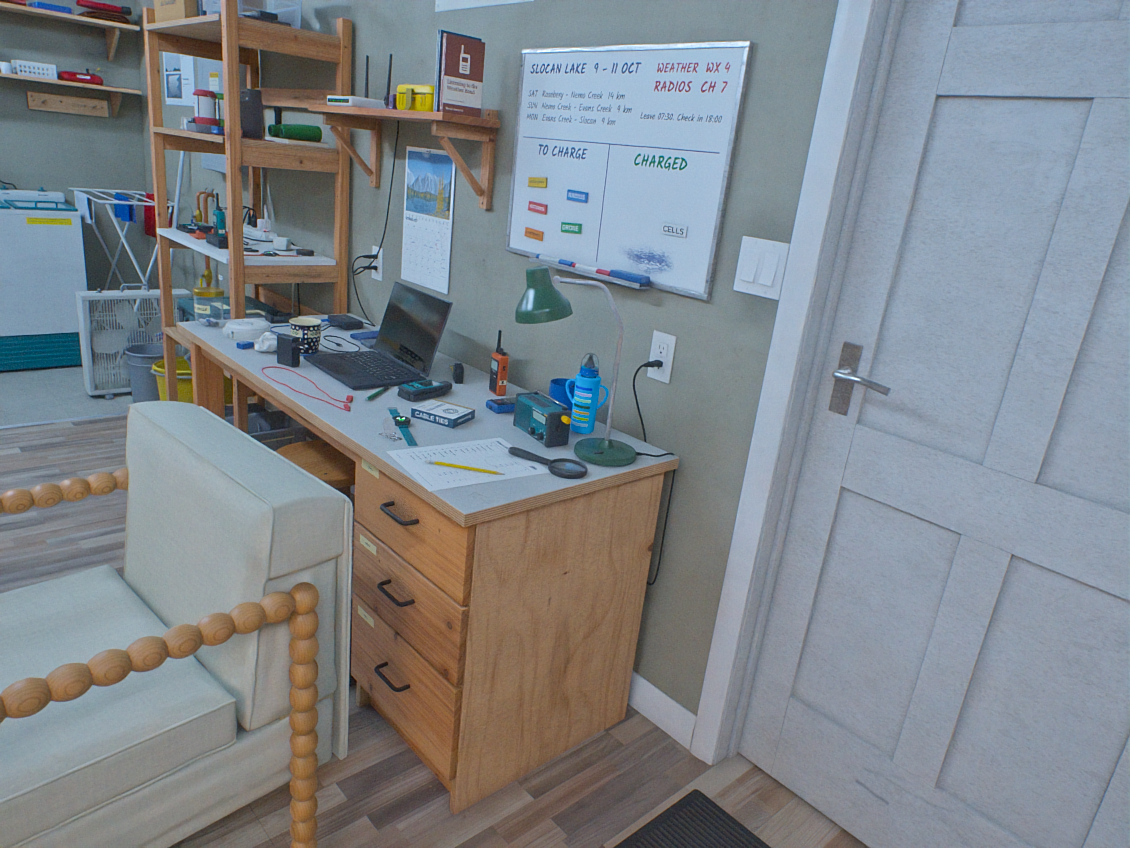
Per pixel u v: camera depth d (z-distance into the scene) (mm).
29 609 1445
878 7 1380
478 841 1631
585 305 2024
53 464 3112
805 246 1526
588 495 1657
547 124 2016
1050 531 1359
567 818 1713
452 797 1681
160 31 2925
